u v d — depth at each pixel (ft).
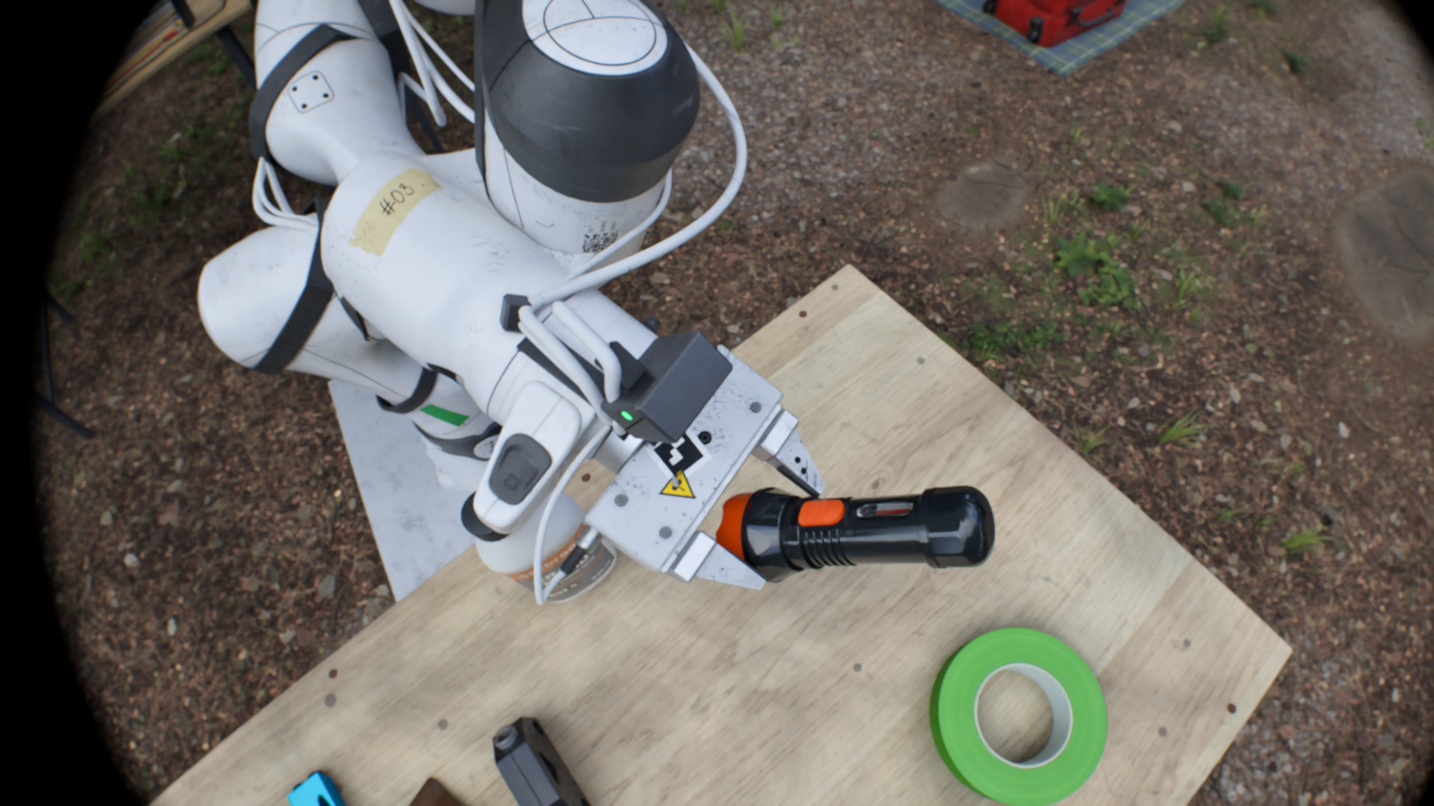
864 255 5.910
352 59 1.526
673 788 1.689
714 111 6.843
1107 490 2.048
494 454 0.974
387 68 1.648
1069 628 1.859
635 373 0.852
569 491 2.075
